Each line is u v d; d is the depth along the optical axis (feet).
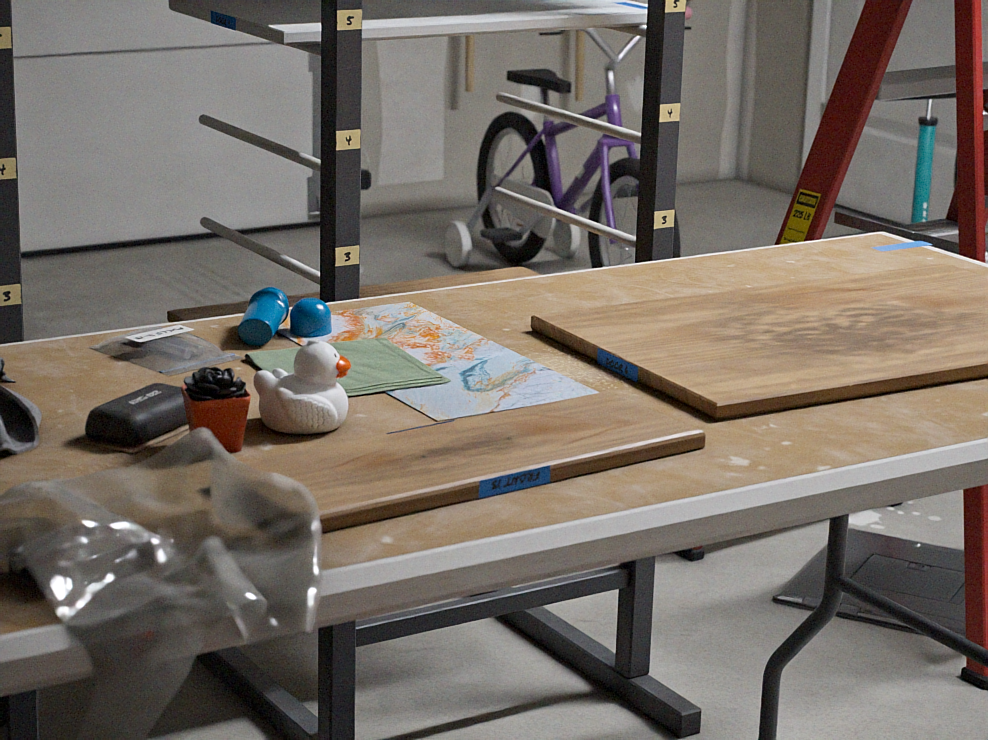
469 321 7.972
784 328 7.774
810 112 21.488
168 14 18.626
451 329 7.843
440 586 5.737
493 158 19.079
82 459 6.378
